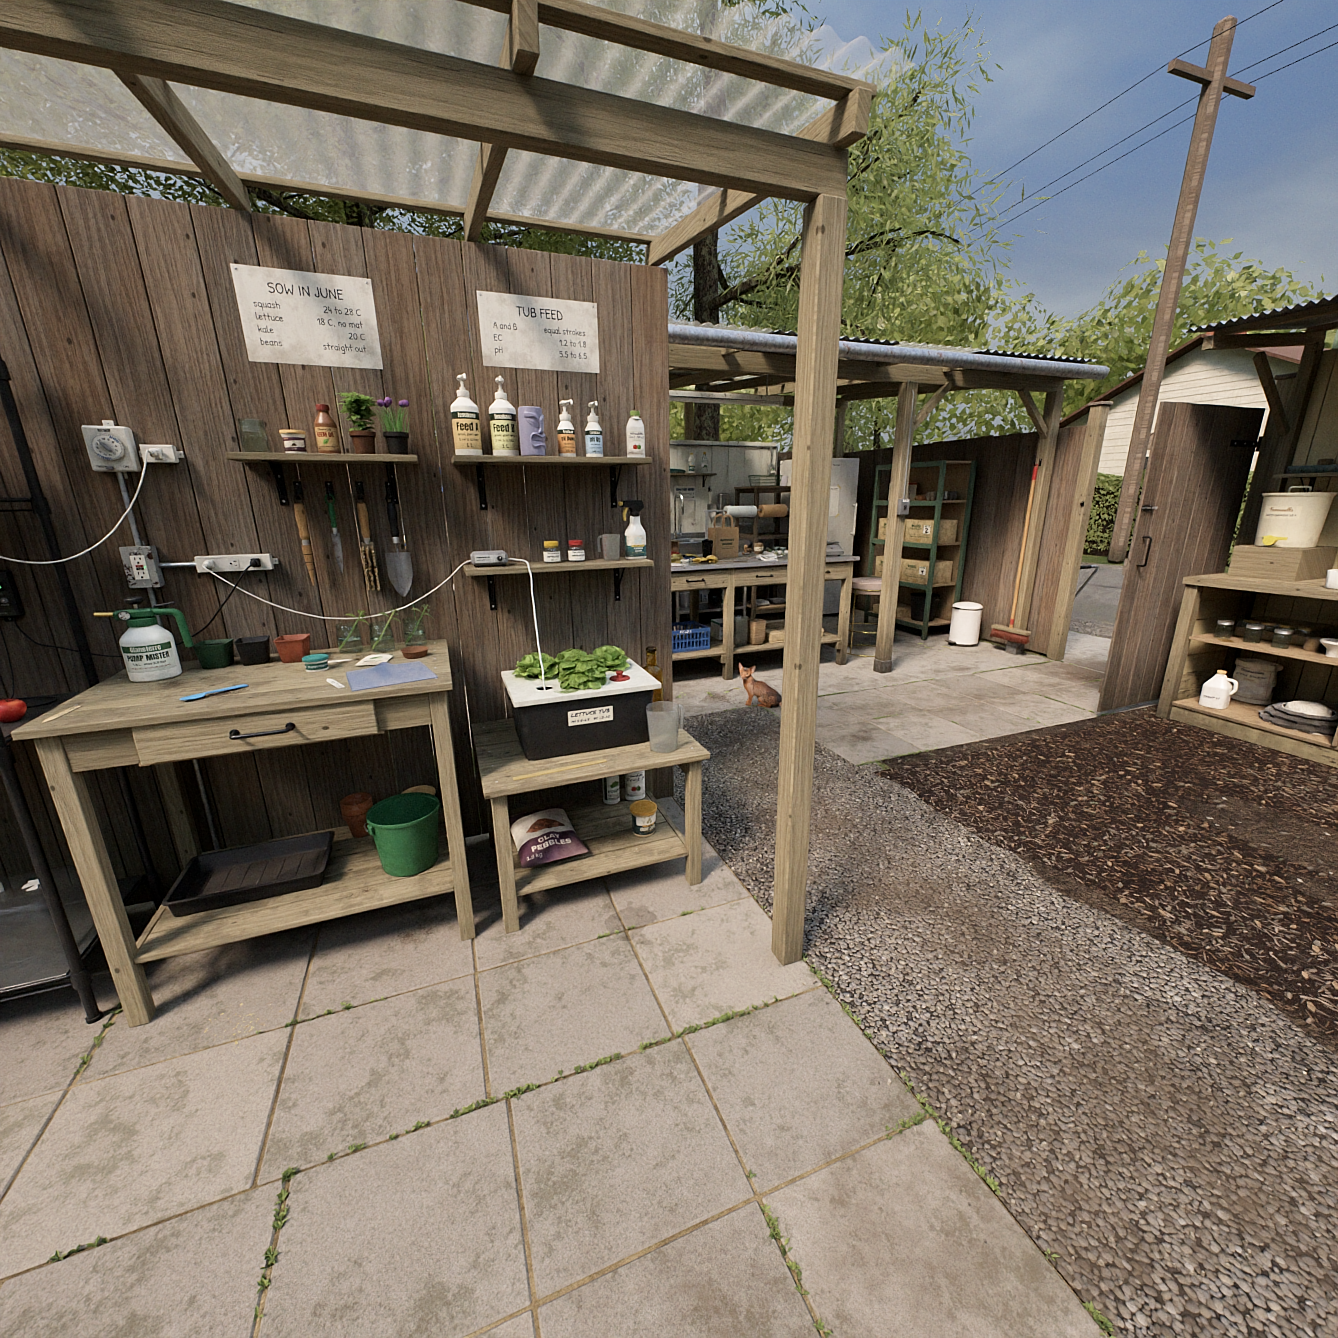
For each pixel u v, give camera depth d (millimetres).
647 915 2002
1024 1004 1642
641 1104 1383
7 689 1777
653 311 2160
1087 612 6906
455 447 1963
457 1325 1023
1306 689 3512
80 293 1621
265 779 2091
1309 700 3506
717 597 6708
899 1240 1129
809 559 1446
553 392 2108
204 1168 1267
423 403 1973
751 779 2950
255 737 1519
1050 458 4718
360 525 1997
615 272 2082
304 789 2146
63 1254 1129
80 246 1599
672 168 1135
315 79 918
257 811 2109
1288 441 3421
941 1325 1016
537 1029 1579
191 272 1689
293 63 905
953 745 3328
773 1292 1059
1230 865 2242
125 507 1754
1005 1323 1018
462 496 2087
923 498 5591
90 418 1691
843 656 4878
